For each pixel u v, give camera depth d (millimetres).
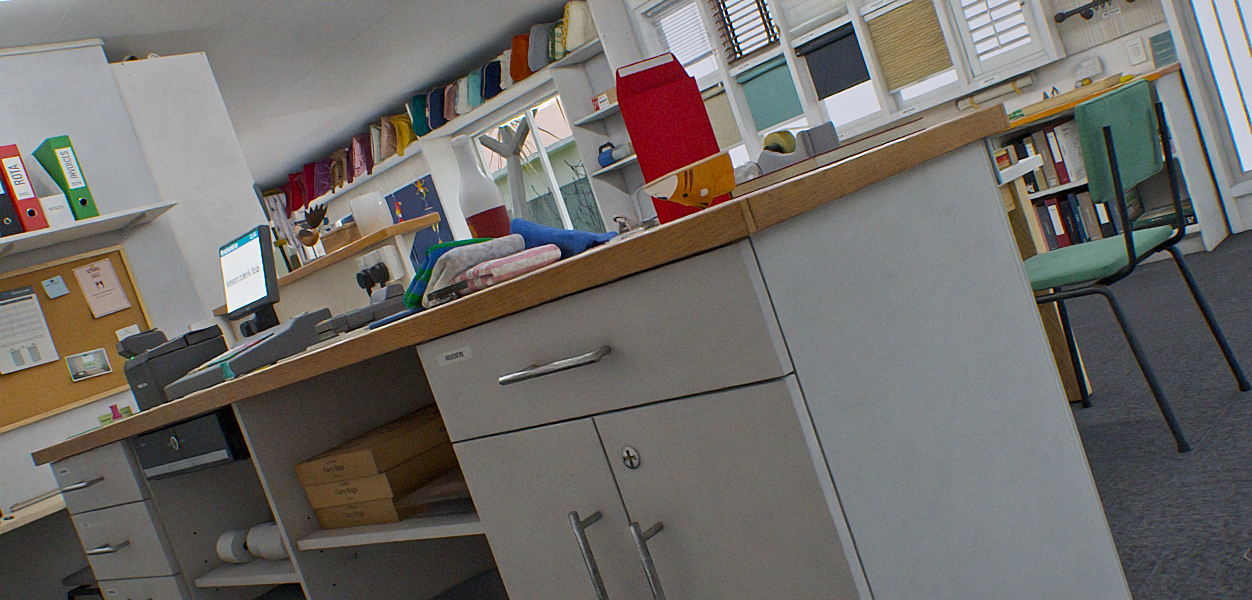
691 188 1275
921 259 1270
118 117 4495
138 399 2455
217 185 4762
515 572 1440
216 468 2337
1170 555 2070
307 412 1963
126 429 2125
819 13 5971
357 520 1815
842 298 1141
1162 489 2387
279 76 6138
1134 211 5039
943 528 1193
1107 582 1448
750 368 1075
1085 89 4862
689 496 1184
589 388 1239
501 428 1369
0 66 4214
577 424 1271
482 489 1435
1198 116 4814
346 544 1785
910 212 1272
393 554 2029
